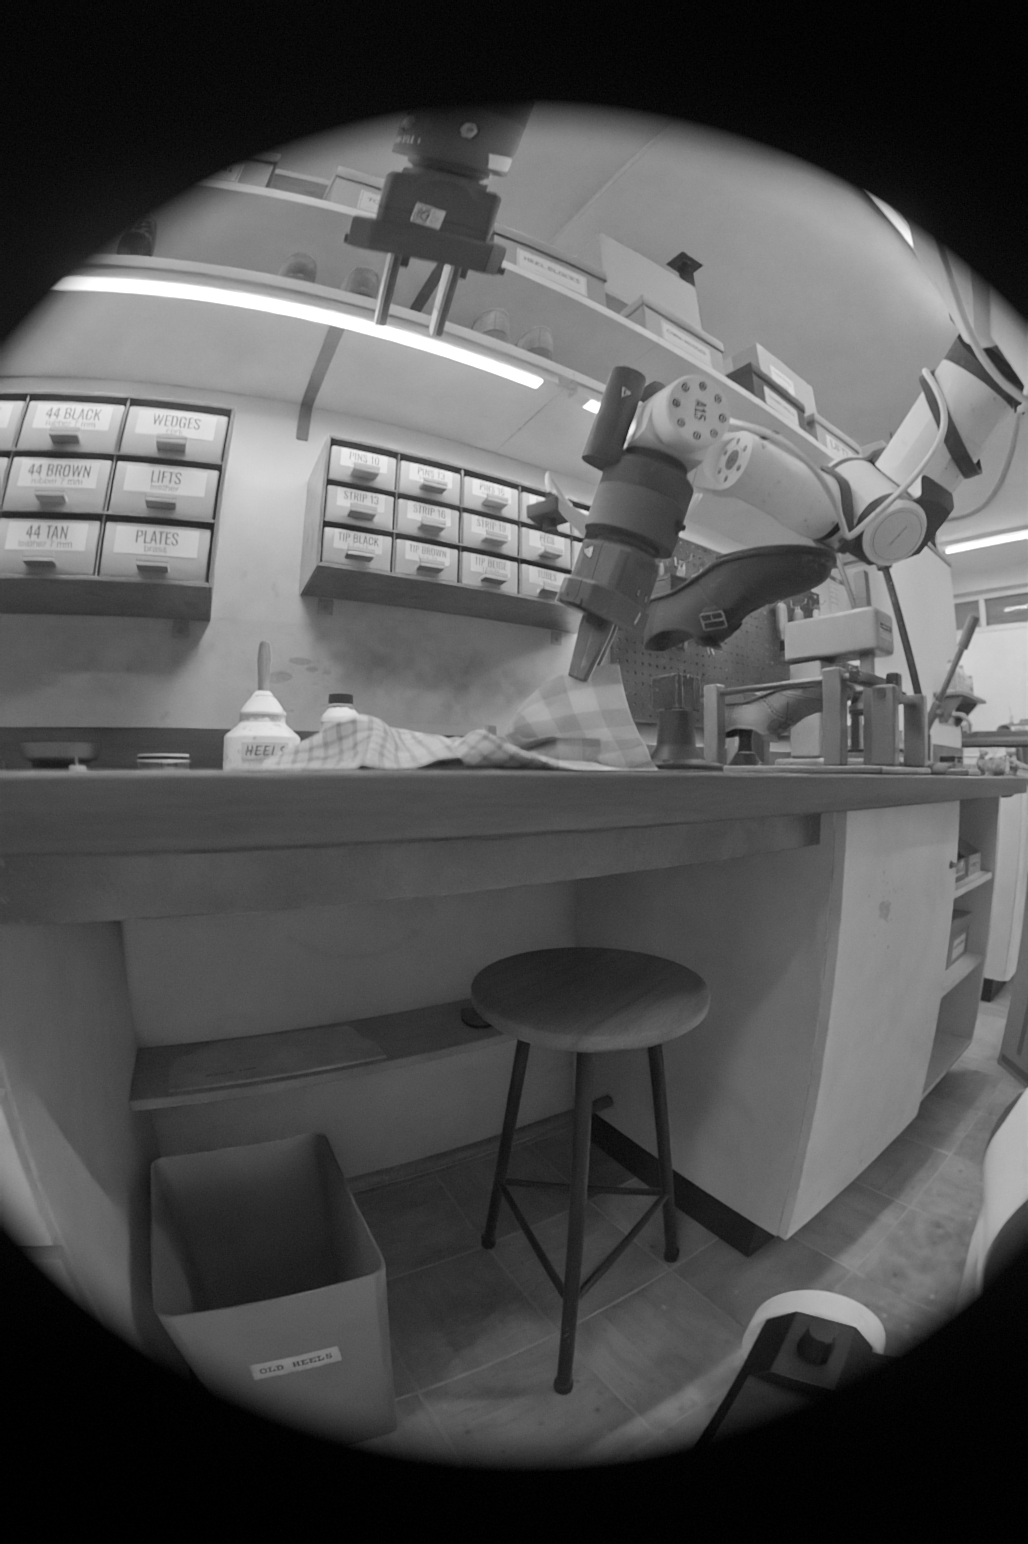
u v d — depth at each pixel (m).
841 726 0.760
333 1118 0.972
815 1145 0.729
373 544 0.829
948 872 0.959
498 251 0.322
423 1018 0.995
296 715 0.935
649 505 0.452
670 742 0.692
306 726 0.944
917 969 0.893
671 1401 0.510
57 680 0.724
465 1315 0.695
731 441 0.500
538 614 1.075
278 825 0.289
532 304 0.927
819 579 0.526
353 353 0.769
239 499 0.860
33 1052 0.313
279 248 0.717
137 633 0.789
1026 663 3.750
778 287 1.576
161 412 0.619
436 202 0.279
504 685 1.149
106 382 0.708
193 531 0.663
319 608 0.943
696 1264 0.791
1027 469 2.355
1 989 0.276
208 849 0.271
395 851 0.419
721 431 0.425
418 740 0.451
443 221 0.292
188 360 0.715
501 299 0.912
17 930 0.323
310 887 0.386
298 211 0.638
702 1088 0.908
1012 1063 1.208
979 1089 1.180
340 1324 0.418
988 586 3.977
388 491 0.838
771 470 0.476
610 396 0.442
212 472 0.669
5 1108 0.242
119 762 0.767
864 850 0.736
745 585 0.572
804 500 0.496
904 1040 0.892
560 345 1.056
